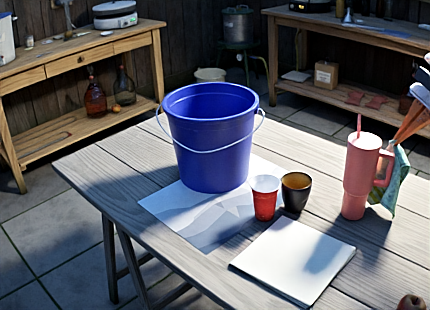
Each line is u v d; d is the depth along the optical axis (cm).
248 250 94.8
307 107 346.4
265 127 150.9
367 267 87.6
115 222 109.7
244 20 348.0
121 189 120.7
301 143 139.4
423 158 265.8
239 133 107.5
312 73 359.4
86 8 300.3
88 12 302.4
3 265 193.3
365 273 86.1
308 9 294.3
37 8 270.1
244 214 108.0
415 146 281.9
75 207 239.0
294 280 85.4
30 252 203.5
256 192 99.6
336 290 82.7
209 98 126.0
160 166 131.1
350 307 78.0
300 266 89.0
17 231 218.9
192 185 117.4
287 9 310.4
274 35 316.0
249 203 112.0
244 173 118.2
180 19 373.5
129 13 282.3
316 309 78.7
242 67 440.5
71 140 268.8
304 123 320.5
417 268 84.9
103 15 285.8
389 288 81.0
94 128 282.7
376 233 97.4
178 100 121.5
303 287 83.4
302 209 106.3
